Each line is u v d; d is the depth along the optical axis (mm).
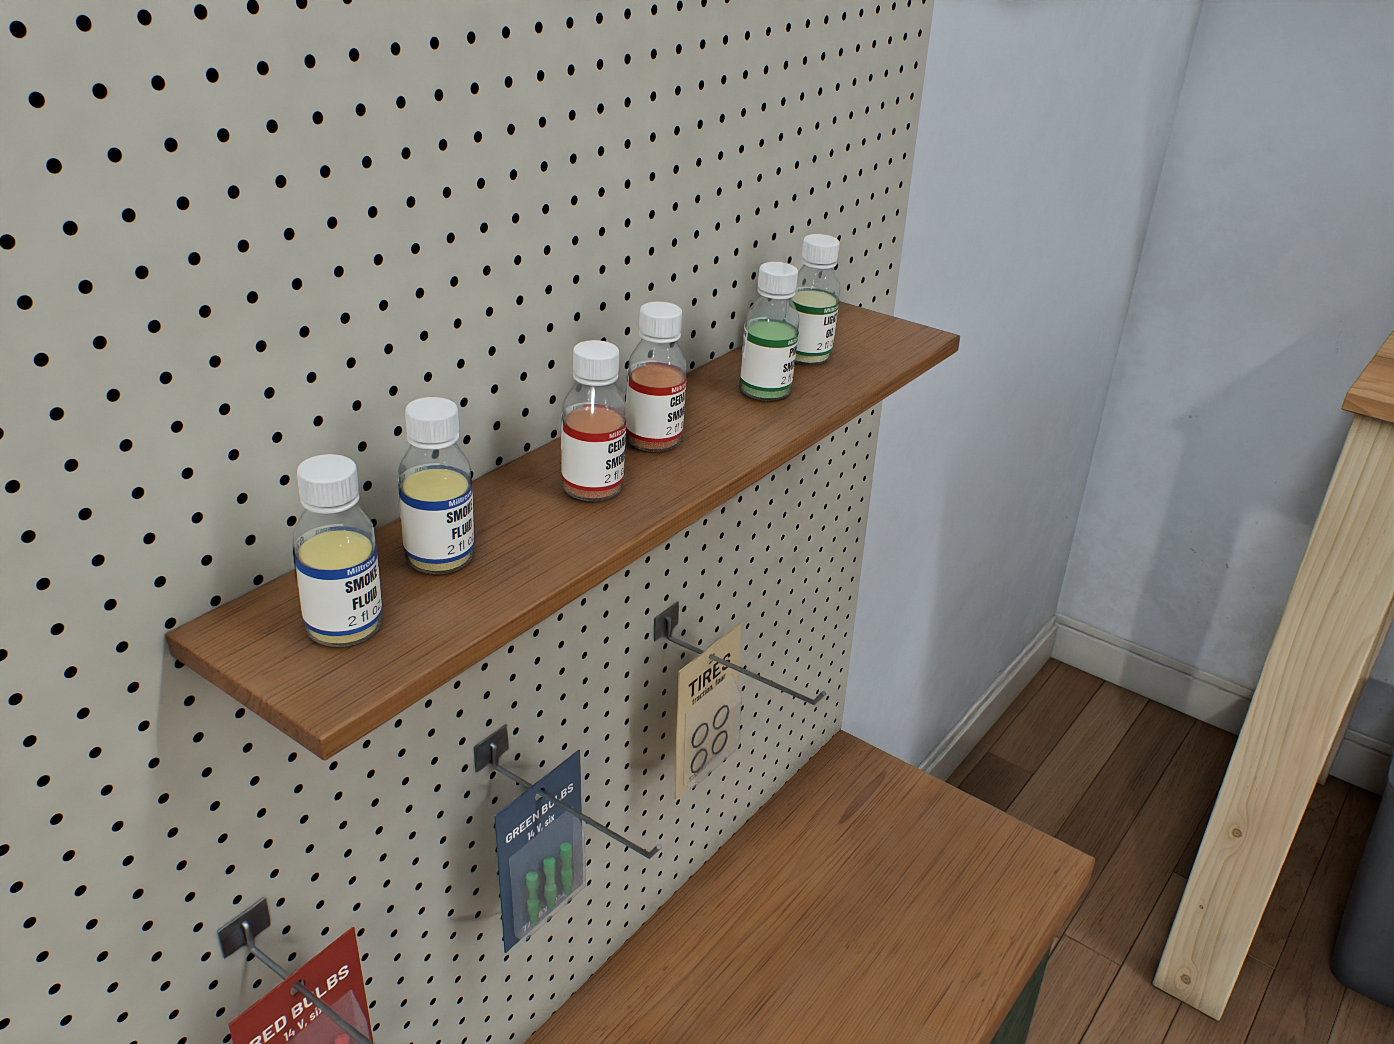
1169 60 1639
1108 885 1771
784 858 1242
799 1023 1076
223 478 594
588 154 726
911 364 919
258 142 547
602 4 692
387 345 649
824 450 1127
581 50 691
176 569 591
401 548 671
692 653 1054
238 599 623
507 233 693
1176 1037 1558
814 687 1310
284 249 577
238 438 593
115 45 483
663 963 1126
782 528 1112
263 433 604
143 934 656
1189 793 1945
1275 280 1751
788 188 919
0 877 573
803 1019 1079
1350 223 1663
